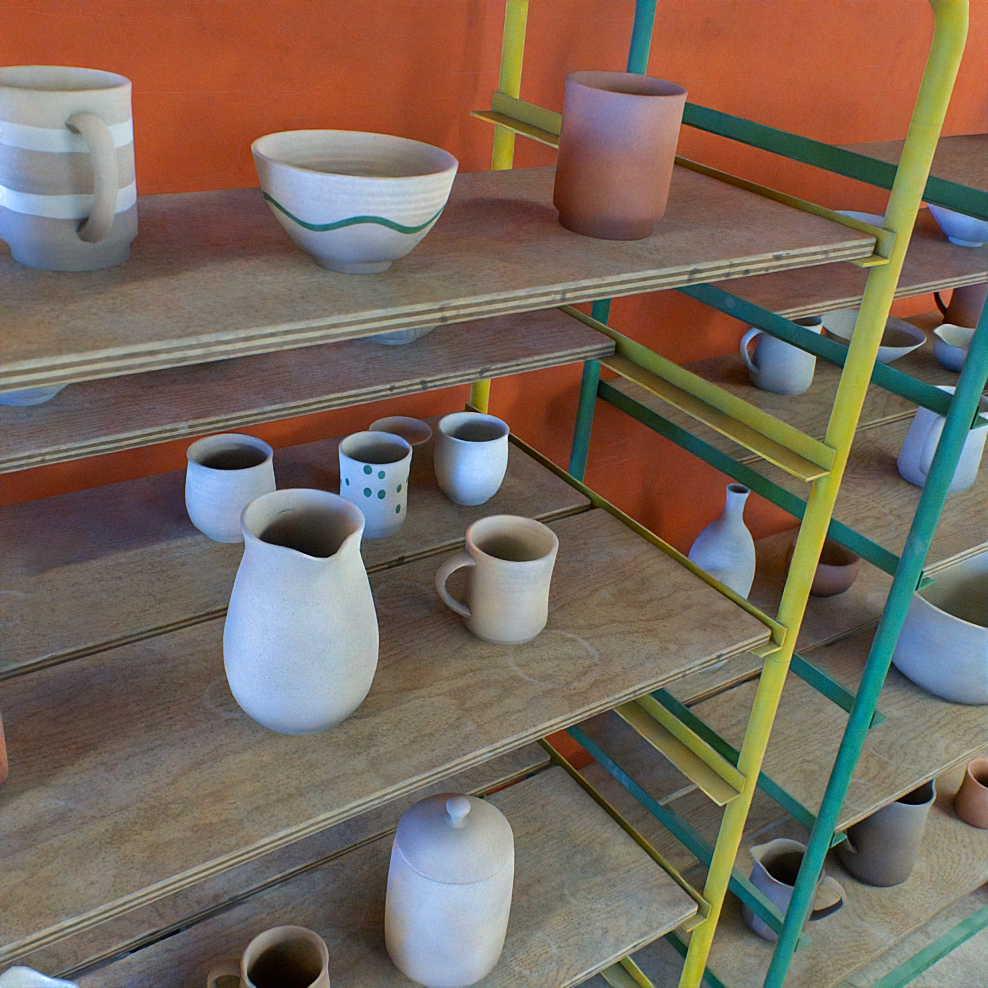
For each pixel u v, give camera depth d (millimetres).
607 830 1403
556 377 1665
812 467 1028
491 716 964
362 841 1356
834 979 1723
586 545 1224
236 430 1385
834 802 1386
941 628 1633
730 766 1224
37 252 664
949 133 1949
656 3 1366
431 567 1157
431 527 1226
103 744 892
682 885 1342
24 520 1162
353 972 1193
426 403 1542
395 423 1405
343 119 1278
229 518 1129
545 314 1268
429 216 697
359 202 661
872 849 1856
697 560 1795
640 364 1201
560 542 1225
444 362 1119
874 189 1899
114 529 1163
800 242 886
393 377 1076
